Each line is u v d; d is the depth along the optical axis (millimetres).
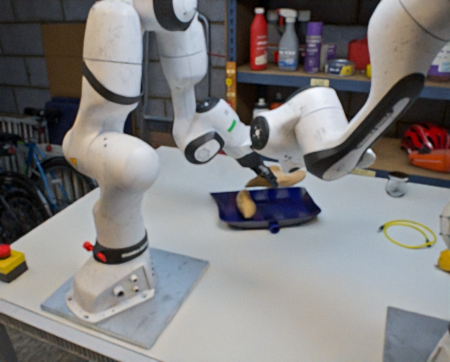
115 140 746
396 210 1288
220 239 1153
